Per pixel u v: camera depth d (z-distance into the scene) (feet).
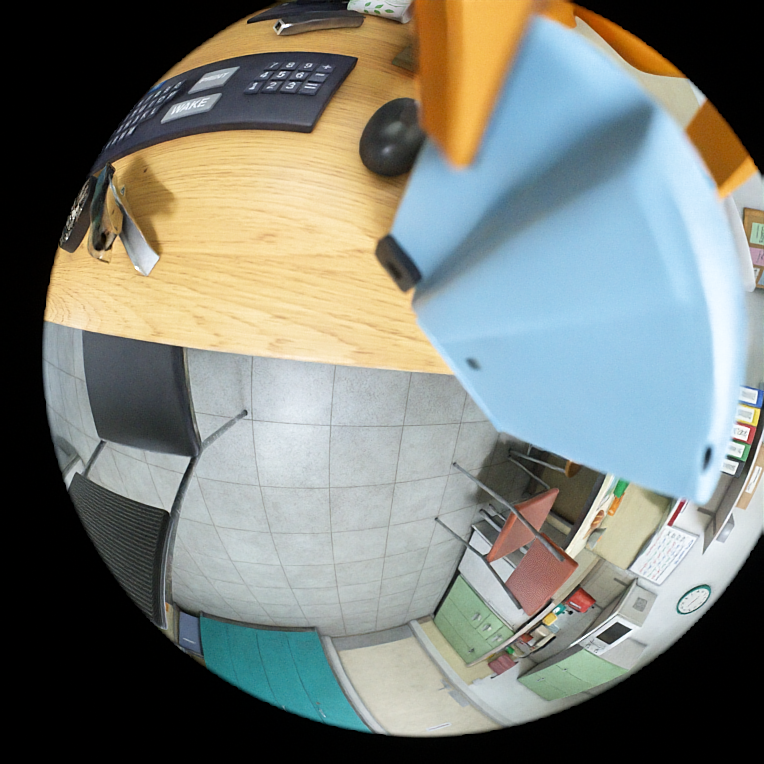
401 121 0.393
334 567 3.177
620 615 1.149
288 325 0.484
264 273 0.437
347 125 0.434
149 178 0.171
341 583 3.290
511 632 2.400
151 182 0.183
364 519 3.342
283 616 2.604
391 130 0.398
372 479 3.311
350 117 0.429
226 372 2.199
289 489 2.712
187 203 0.288
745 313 1.144
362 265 0.542
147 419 0.776
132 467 1.267
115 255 0.173
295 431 2.700
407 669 2.453
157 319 0.307
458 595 4.255
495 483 4.742
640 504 2.730
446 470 3.967
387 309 0.589
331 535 3.090
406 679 1.958
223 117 0.221
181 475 1.843
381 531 3.537
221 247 0.372
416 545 3.998
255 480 2.461
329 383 2.846
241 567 2.246
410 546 3.927
